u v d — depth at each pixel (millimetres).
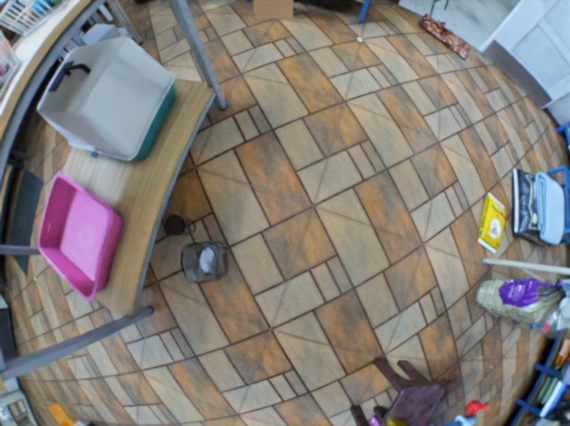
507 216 869
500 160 913
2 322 597
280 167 896
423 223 866
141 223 696
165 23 1043
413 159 904
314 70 964
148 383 762
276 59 973
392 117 931
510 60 875
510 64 907
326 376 781
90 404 704
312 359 794
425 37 1029
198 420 737
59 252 654
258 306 825
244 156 903
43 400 636
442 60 1001
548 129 975
